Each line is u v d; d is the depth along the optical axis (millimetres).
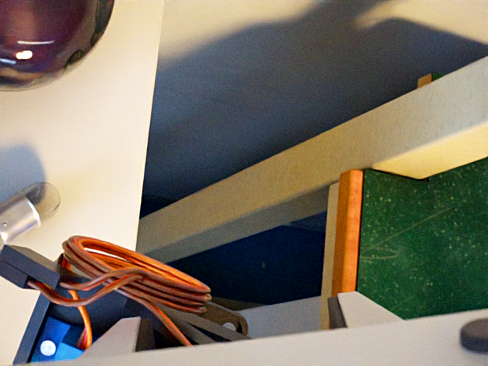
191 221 875
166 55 800
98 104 418
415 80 804
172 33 754
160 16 437
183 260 1303
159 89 881
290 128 958
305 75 817
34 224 385
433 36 714
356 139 635
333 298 188
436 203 626
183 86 868
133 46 429
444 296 616
